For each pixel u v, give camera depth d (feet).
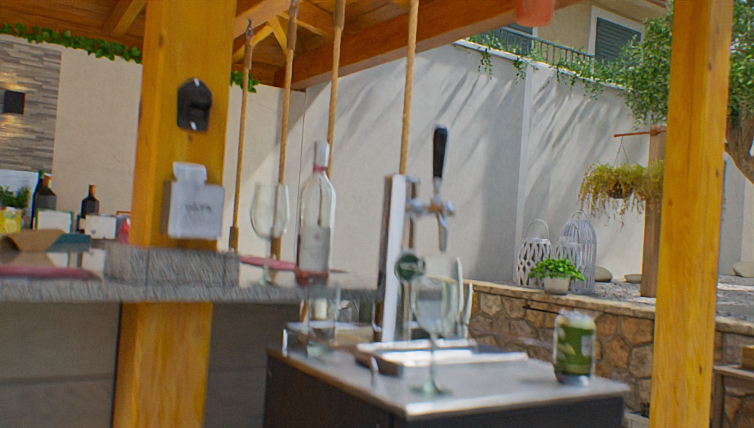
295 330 4.082
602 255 23.254
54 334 4.189
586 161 22.709
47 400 4.173
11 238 6.215
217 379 4.776
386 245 4.452
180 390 4.168
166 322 4.113
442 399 3.205
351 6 13.754
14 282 3.541
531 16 5.974
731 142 21.875
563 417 3.563
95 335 4.321
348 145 17.560
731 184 27.666
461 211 19.718
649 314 12.708
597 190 17.581
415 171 18.770
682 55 7.505
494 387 3.551
